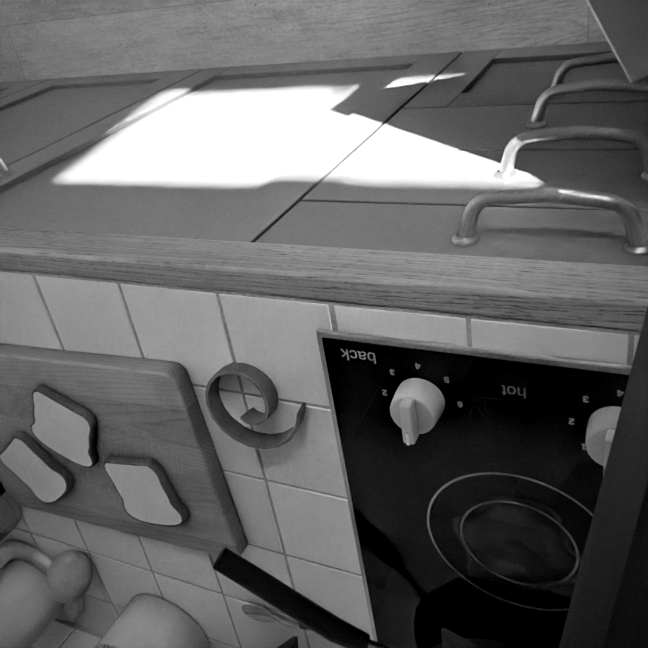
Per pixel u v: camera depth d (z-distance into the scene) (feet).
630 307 1.397
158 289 1.953
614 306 1.410
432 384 1.680
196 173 2.835
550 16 3.901
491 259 1.621
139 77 4.620
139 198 2.688
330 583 2.324
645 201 1.935
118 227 2.394
